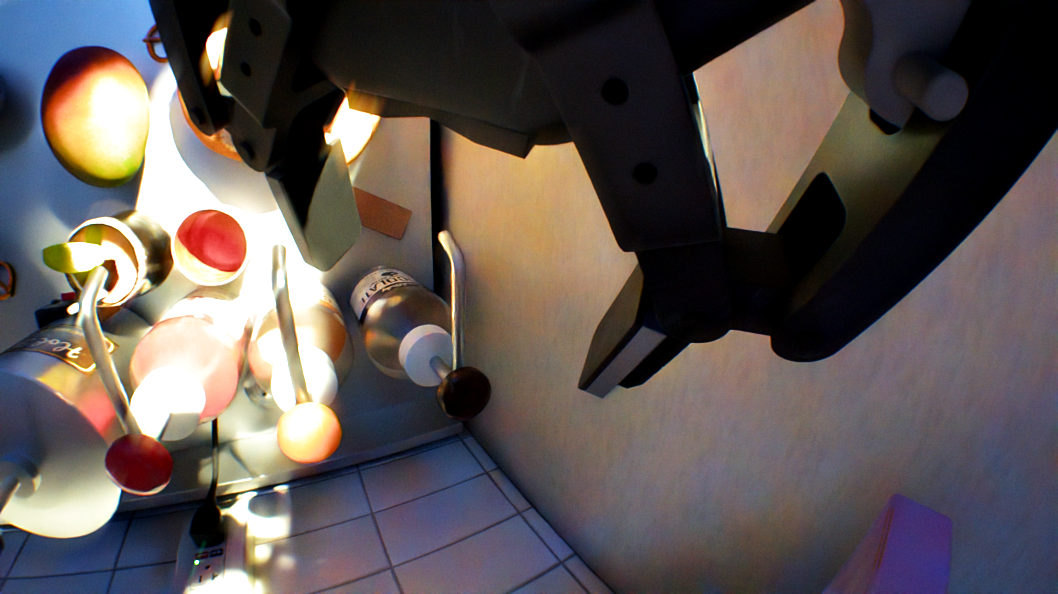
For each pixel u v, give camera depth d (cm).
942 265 8.2
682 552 20.2
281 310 17.9
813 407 13.2
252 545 28.2
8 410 12.6
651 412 22.4
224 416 39.4
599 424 27.1
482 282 41.9
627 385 8.4
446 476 42.4
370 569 28.7
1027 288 5.3
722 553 17.4
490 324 41.5
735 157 15.5
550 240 29.9
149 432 16.7
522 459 38.9
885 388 10.3
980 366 6.9
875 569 5.4
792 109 12.5
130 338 26.9
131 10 23.3
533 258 32.4
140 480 13.9
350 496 37.9
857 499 11.0
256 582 24.9
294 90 5.2
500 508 37.4
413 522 35.0
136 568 22.0
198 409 21.2
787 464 14.3
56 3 17.9
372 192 43.8
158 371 20.5
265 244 38.4
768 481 15.2
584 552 30.2
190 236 32.6
